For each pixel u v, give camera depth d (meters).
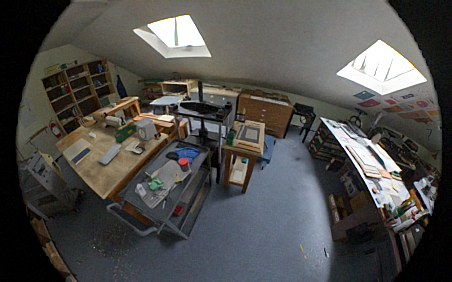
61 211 0.802
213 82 3.407
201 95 1.243
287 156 2.411
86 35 1.114
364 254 0.849
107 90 2.653
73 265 0.482
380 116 2.001
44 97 1.021
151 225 1.199
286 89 2.854
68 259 0.494
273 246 1.138
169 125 1.436
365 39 0.717
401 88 0.930
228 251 1.091
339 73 1.566
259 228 1.309
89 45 1.449
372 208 0.750
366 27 0.579
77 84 1.750
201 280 0.835
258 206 1.543
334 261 0.902
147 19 1.144
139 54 2.145
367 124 2.667
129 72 3.180
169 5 0.948
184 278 0.827
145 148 1.040
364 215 0.816
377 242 0.572
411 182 1.490
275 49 1.556
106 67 2.211
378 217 0.643
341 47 1.027
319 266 0.896
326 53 1.253
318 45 1.180
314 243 1.123
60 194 0.801
